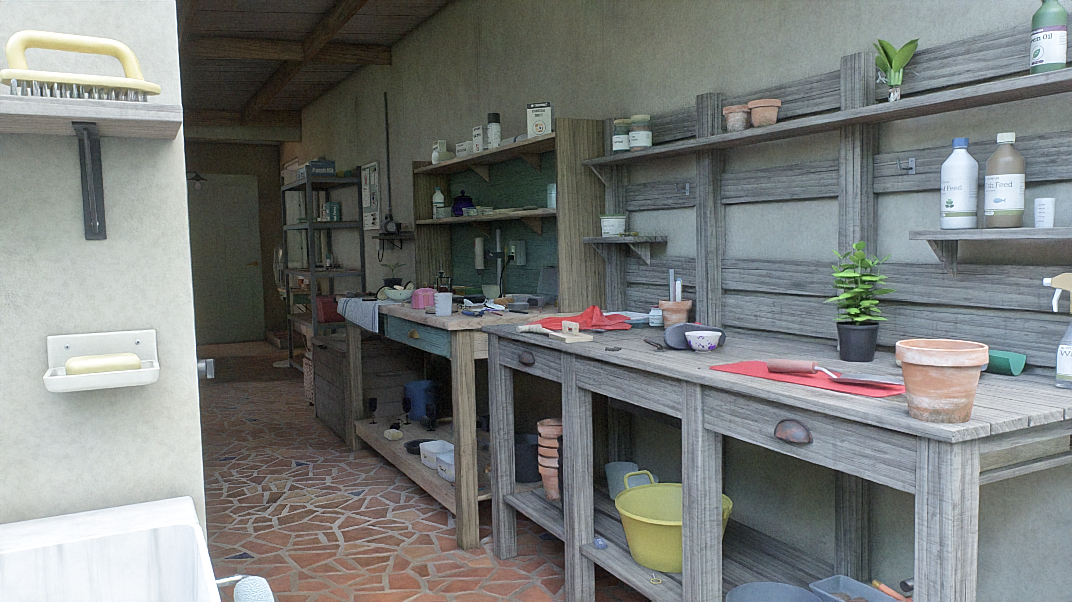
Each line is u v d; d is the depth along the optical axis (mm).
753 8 2461
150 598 960
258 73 6500
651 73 2948
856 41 2127
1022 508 1799
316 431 5064
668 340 2201
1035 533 1776
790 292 2362
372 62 5649
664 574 2254
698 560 1901
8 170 971
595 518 2683
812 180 2261
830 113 2003
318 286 8372
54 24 982
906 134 2008
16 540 928
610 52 3184
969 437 1288
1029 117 1735
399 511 3533
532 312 3219
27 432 998
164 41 1038
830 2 2196
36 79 875
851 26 2138
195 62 5947
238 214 9591
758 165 2480
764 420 1687
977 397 1512
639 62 3012
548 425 2948
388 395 4802
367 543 3166
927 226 1970
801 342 2319
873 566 2177
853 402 1490
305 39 5364
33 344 995
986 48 1789
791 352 2132
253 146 9840
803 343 2298
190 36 5105
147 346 1047
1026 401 1470
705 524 1897
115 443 1044
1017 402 1461
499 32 4088
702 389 1865
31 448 1002
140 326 1048
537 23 3717
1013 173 1646
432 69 4984
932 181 1927
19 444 995
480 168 4243
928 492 1334
